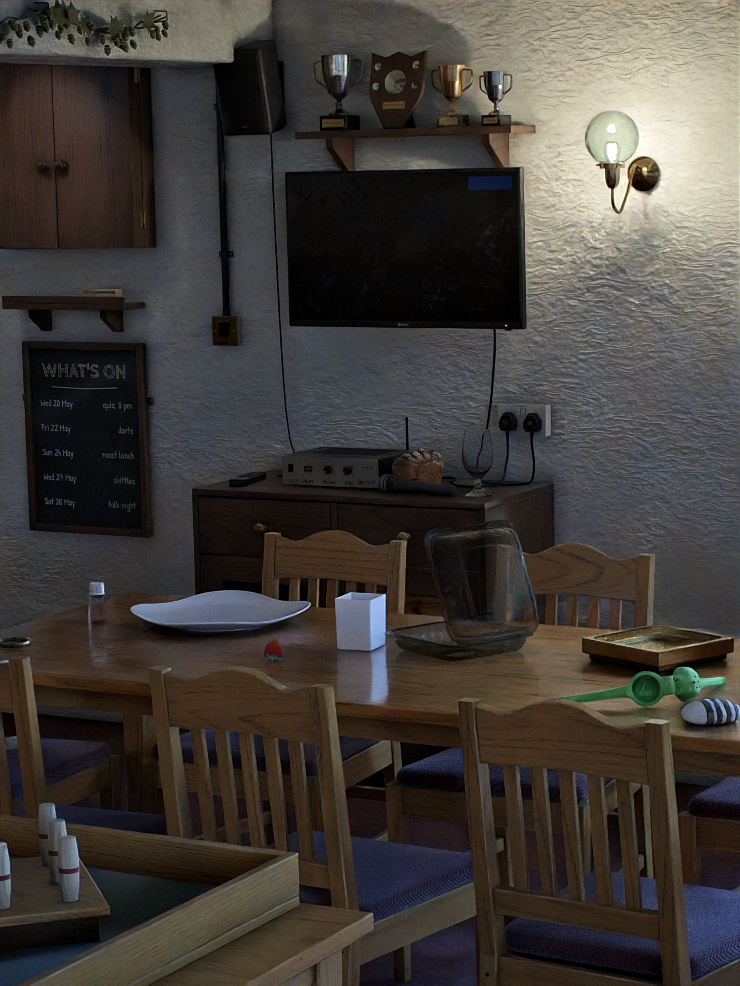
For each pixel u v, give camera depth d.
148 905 3.161
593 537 6.763
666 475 6.637
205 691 4.164
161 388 7.384
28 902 3.030
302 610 5.110
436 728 4.340
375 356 7.016
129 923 3.089
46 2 6.054
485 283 6.719
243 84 6.884
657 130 6.524
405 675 4.600
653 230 6.567
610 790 5.080
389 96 6.772
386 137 6.913
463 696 4.409
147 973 2.898
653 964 3.882
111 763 5.393
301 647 4.888
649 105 6.525
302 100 7.025
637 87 6.534
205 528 6.857
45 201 7.356
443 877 4.351
